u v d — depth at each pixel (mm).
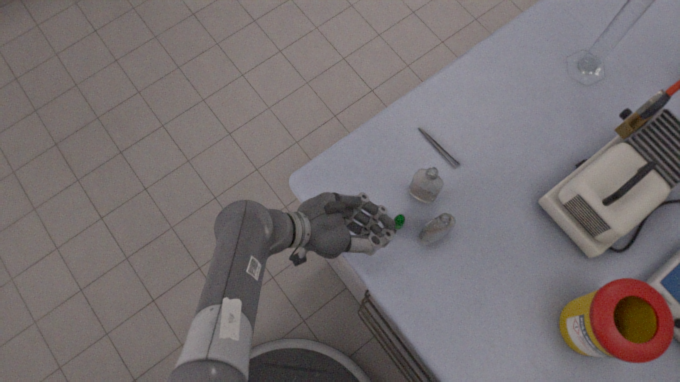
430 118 1070
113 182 1970
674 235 988
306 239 793
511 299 949
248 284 623
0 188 1962
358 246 844
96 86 2107
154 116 2062
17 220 1920
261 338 1782
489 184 1022
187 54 2157
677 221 997
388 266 968
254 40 2179
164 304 1820
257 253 678
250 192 1957
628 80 1101
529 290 954
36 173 1982
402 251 978
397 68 2135
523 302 947
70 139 2029
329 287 1839
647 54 1123
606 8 1163
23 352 1764
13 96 2094
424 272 965
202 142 2025
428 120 1069
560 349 919
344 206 807
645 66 1112
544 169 1033
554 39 1134
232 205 739
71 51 2164
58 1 2250
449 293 952
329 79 2118
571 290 954
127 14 2224
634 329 869
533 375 905
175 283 1844
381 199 1012
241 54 2157
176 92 2098
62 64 2143
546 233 989
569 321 884
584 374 905
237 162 1997
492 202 1010
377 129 1062
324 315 1807
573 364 911
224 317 562
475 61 1115
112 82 2113
